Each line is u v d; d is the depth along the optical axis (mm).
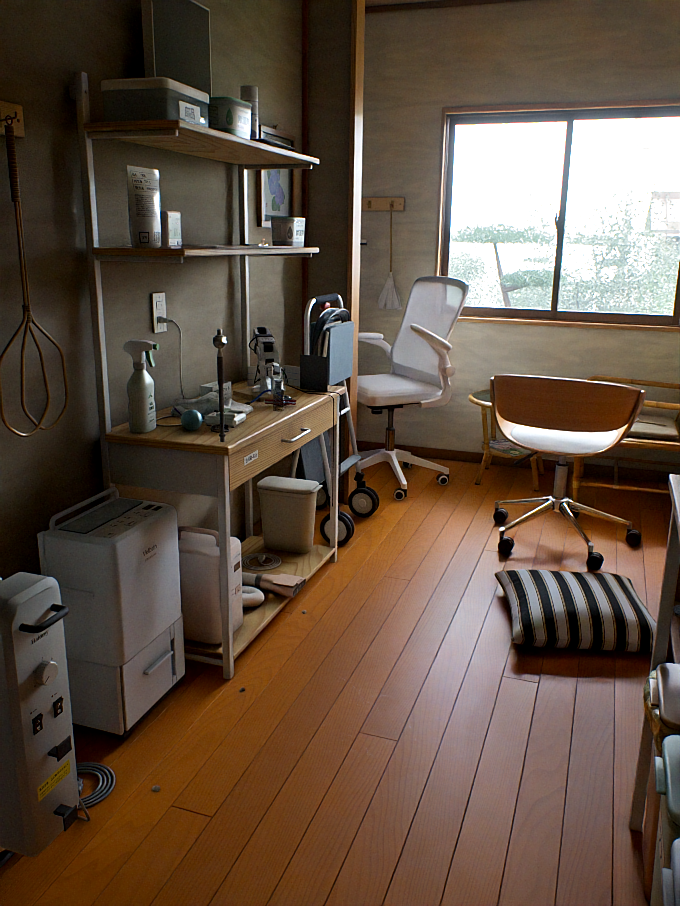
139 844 1617
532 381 2881
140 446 2129
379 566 3013
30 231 1857
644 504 3778
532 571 2705
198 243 2602
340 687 2195
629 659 2366
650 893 1478
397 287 4341
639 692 2193
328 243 3432
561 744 1960
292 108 3208
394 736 1982
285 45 3084
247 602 2489
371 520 3506
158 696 2055
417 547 3205
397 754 1912
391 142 4156
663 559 3122
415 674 2266
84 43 1970
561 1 3732
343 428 3630
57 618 1360
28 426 1918
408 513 3603
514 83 3888
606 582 2592
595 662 2346
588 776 1844
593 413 2836
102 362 2102
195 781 1806
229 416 2217
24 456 1915
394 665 2314
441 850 1613
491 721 2050
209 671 2265
